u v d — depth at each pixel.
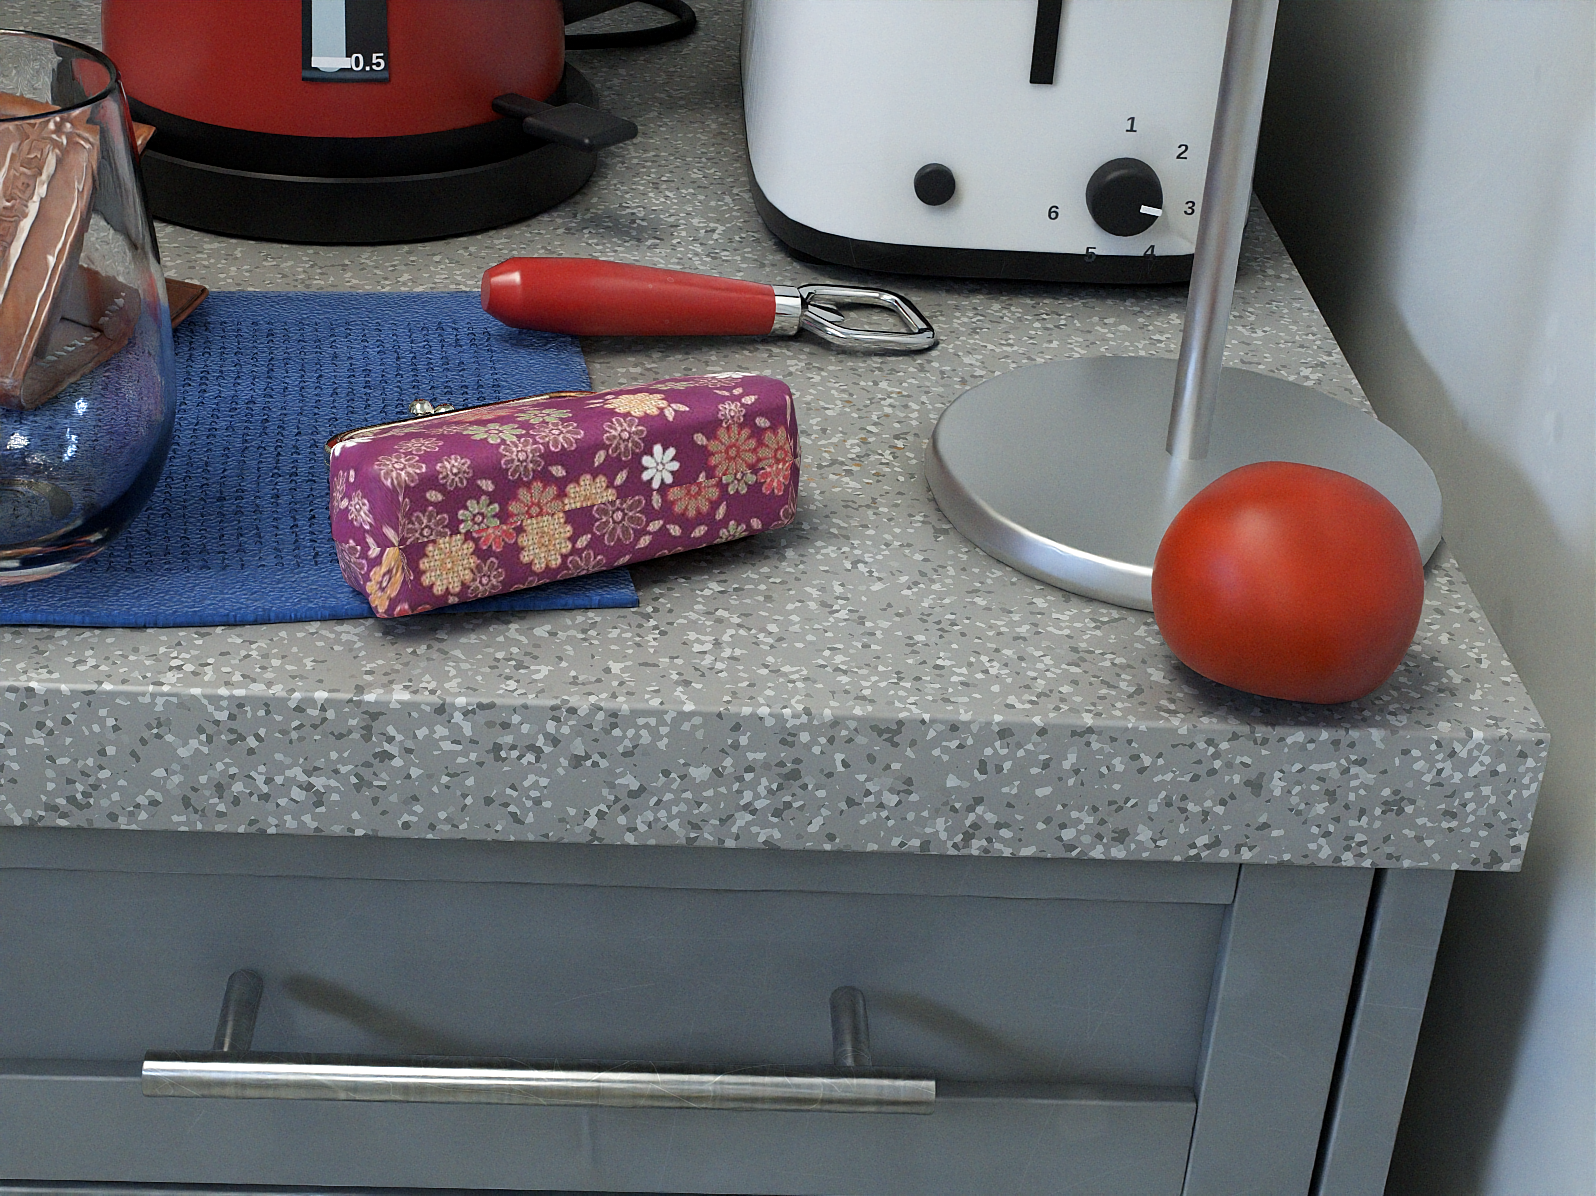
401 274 0.854
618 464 0.668
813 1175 0.760
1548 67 0.791
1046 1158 0.761
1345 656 0.629
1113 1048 0.753
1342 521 0.630
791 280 0.873
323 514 0.705
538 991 0.734
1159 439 0.753
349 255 0.865
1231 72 0.692
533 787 0.646
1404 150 0.932
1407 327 0.920
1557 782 0.761
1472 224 0.855
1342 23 1.018
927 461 0.748
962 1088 0.753
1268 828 0.662
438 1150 0.749
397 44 0.858
